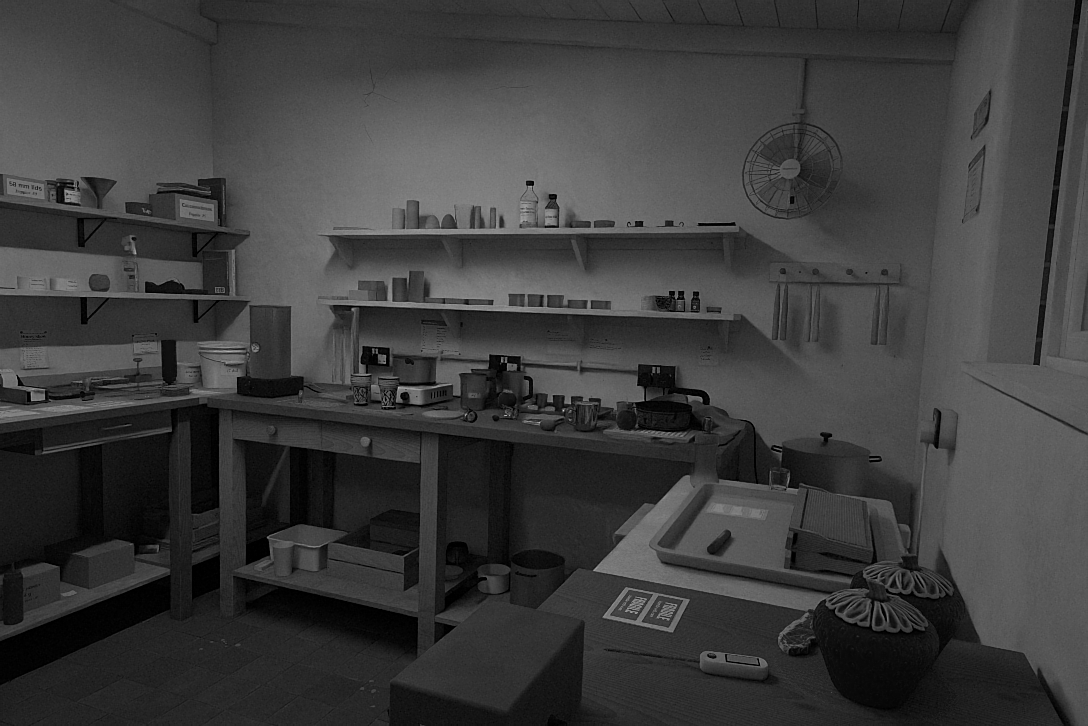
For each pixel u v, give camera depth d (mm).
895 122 2402
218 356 3067
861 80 2431
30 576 2484
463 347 3104
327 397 2910
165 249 3352
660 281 2748
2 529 2789
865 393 2502
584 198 2840
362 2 3019
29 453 2323
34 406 2488
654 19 2596
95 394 2809
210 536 3153
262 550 3635
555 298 2795
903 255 2425
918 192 2392
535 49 2869
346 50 3213
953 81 2239
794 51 2452
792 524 1329
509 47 2911
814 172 2357
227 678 2459
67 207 2692
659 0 2414
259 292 3520
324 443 2656
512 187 2956
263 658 2597
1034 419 1039
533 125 2897
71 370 2986
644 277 2771
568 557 2990
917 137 2381
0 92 2682
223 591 2912
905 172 2402
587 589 1103
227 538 2881
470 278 3064
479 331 3067
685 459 2103
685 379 2740
